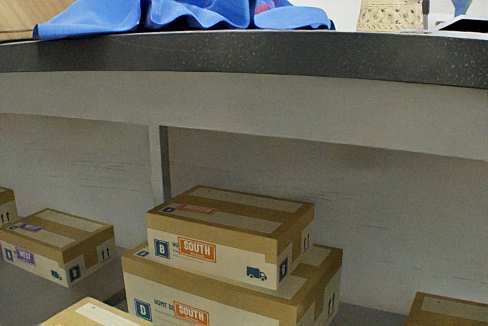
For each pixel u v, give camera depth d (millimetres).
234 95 308
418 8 415
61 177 1349
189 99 324
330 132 286
